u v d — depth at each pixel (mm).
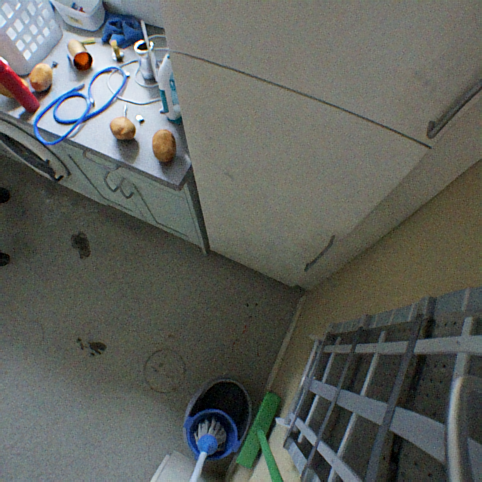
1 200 1837
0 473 1436
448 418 215
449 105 395
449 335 313
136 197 1376
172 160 964
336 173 644
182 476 1214
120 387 1557
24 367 1573
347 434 423
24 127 1261
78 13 1117
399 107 437
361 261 932
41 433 1471
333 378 610
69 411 1506
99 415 1505
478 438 243
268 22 410
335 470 396
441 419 274
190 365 1599
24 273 1750
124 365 1594
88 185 1564
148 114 1024
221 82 559
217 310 1694
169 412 1521
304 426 608
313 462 495
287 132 600
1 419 1496
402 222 730
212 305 1703
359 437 395
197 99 631
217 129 692
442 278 451
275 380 1448
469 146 457
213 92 592
